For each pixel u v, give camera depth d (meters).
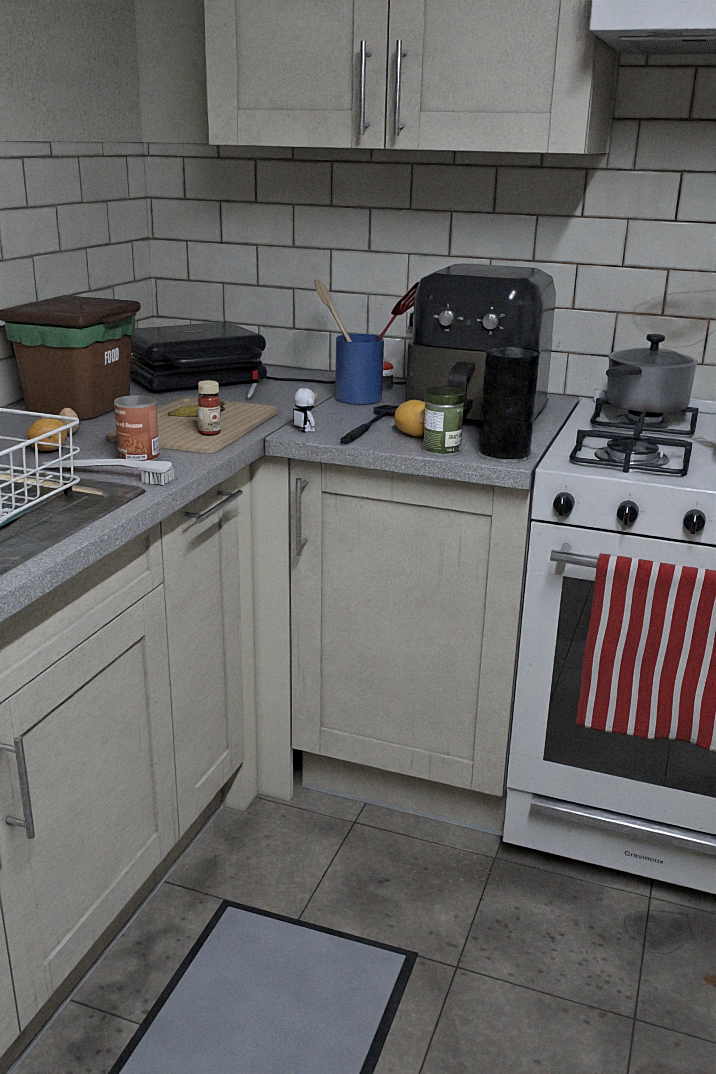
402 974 1.863
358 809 2.325
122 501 1.606
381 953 1.904
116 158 2.411
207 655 1.997
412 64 1.915
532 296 1.944
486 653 2.021
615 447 1.877
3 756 1.403
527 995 1.827
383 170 2.321
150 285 2.637
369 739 2.204
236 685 2.136
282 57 2.004
